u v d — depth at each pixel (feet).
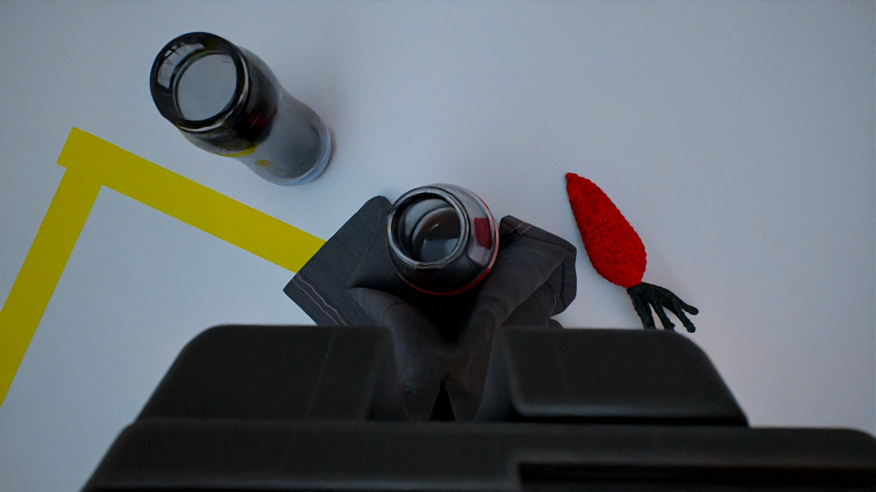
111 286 1.141
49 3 1.167
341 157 1.125
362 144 1.124
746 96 1.087
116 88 1.154
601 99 1.102
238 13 1.145
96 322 1.140
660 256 1.086
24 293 1.150
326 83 1.131
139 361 1.133
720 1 1.096
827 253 1.070
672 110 1.094
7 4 1.172
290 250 1.123
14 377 1.146
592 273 1.092
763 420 1.067
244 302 1.126
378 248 0.996
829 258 1.070
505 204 1.105
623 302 1.087
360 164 1.122
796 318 1.069
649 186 1.092
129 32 1.156
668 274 1.084
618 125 1.098
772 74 1.086
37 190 1.156
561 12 1.111
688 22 1.098
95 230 1.147
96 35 1.160
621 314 1.087
